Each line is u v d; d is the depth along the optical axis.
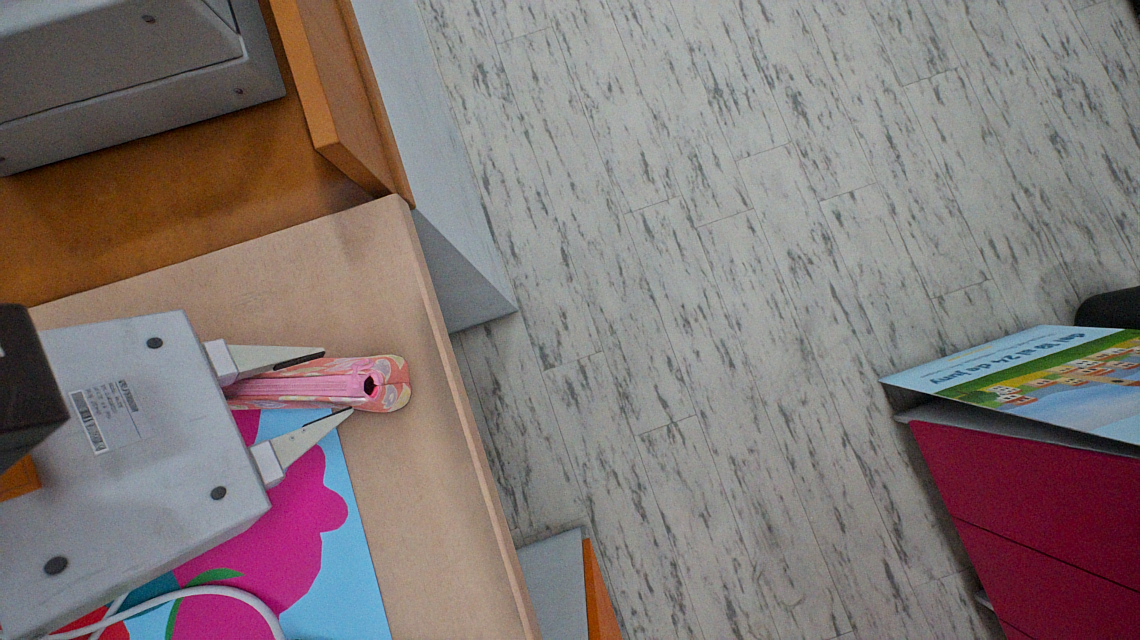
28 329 0.141
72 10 0.302
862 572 1.242
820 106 1.405
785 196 1.371
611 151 1.390
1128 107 1.400
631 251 1.352
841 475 1.273
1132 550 0.791
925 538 1.253
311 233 0.384
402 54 0.727
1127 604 0.828
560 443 1.286
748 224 1.361
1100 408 0.866
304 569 0.350
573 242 1.356
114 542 0.200
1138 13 1.437
